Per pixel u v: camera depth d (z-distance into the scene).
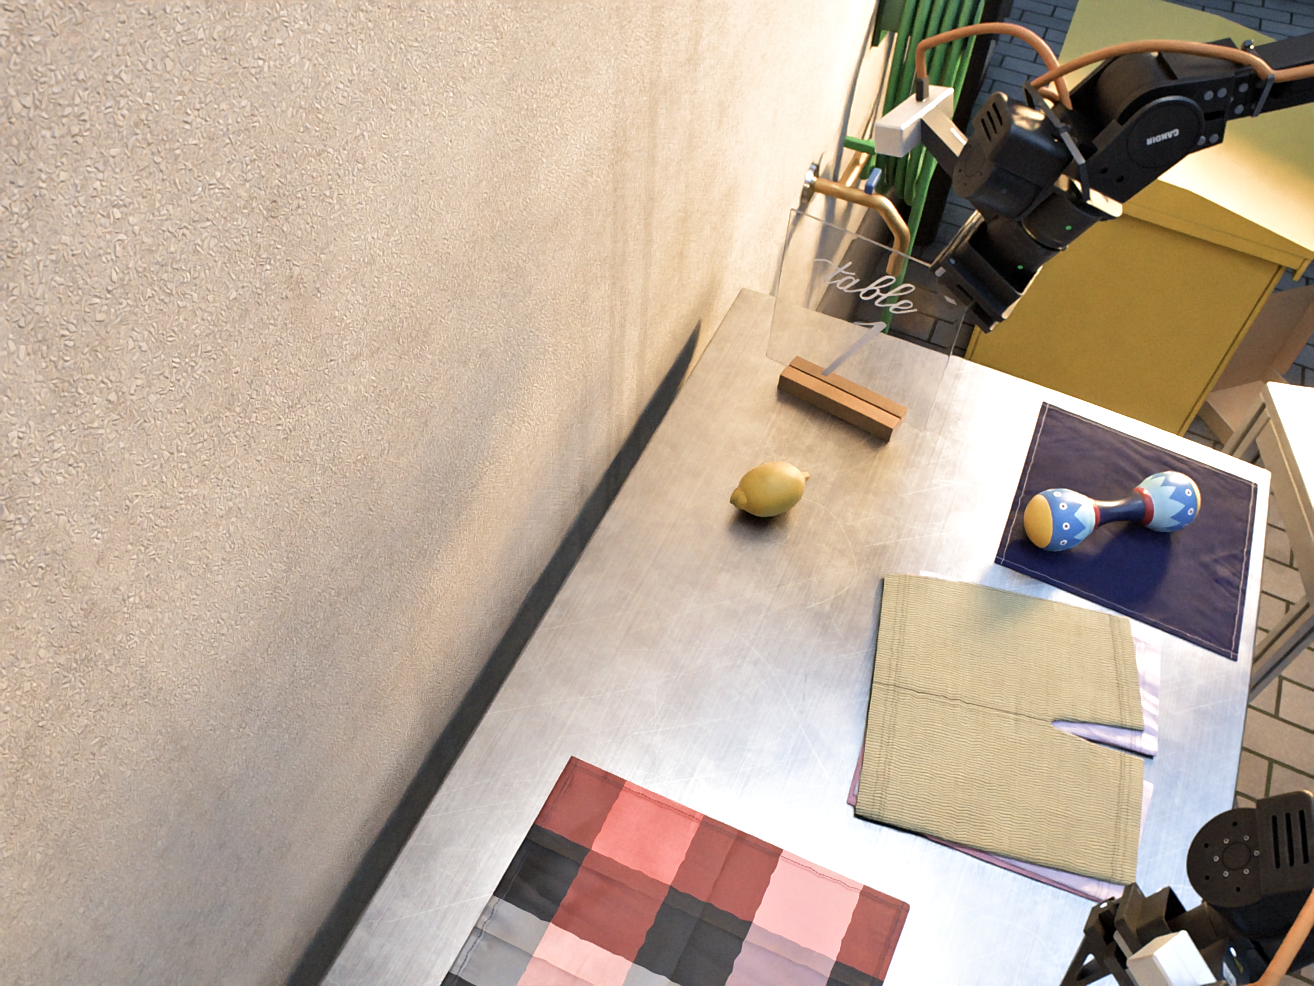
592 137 0.682
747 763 0.816
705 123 0.888
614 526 0.948
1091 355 2.027
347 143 0.447
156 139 0.346
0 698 0.388
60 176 0.316
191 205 0.377
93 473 0.389
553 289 0.727
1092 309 1.946
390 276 0.527
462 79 0.508
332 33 0.404
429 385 0.616
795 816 0.790
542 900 0.767
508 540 0.844
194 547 0.468
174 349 0.403
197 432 0.438
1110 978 0.703
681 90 0.800
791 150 1.230
